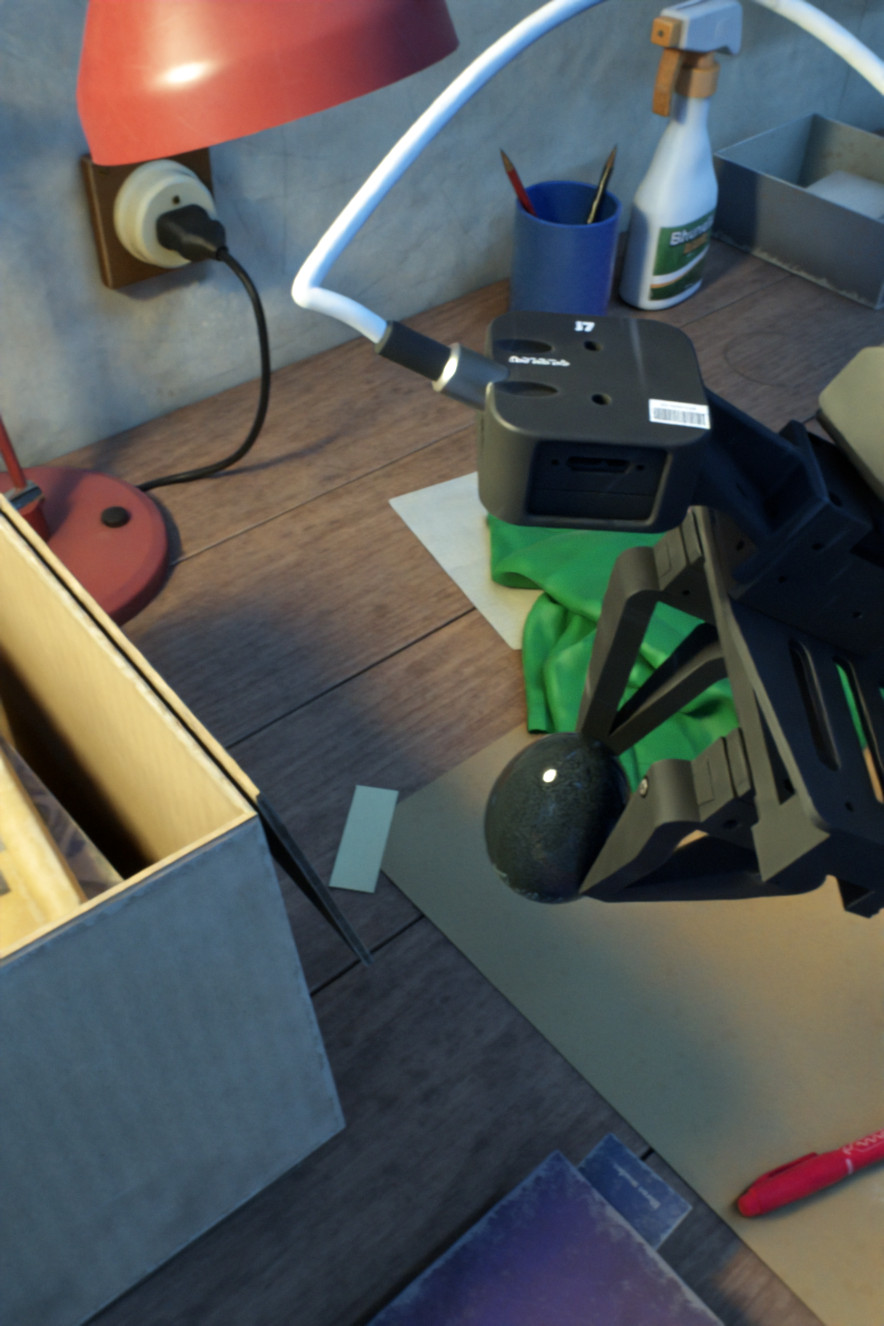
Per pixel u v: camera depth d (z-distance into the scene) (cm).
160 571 76.2
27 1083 31.7
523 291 96.0
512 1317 43.7
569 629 72.3
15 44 69.0
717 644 37.6
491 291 104.8
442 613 75.6
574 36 96.6
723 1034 55.8
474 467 86.6
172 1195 36.7
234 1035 35.8
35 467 82.3
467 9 88.3
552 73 97.2
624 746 39.7
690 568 34.7
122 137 40.5
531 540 79.6
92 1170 34.3
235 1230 49.2
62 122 73.3
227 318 89.6
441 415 91.2
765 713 27.4
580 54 98.1
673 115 94.5
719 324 101.8
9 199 73.8
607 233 92.2
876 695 30.0
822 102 123.8
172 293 85.3
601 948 58.8
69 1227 34.5
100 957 31.6
